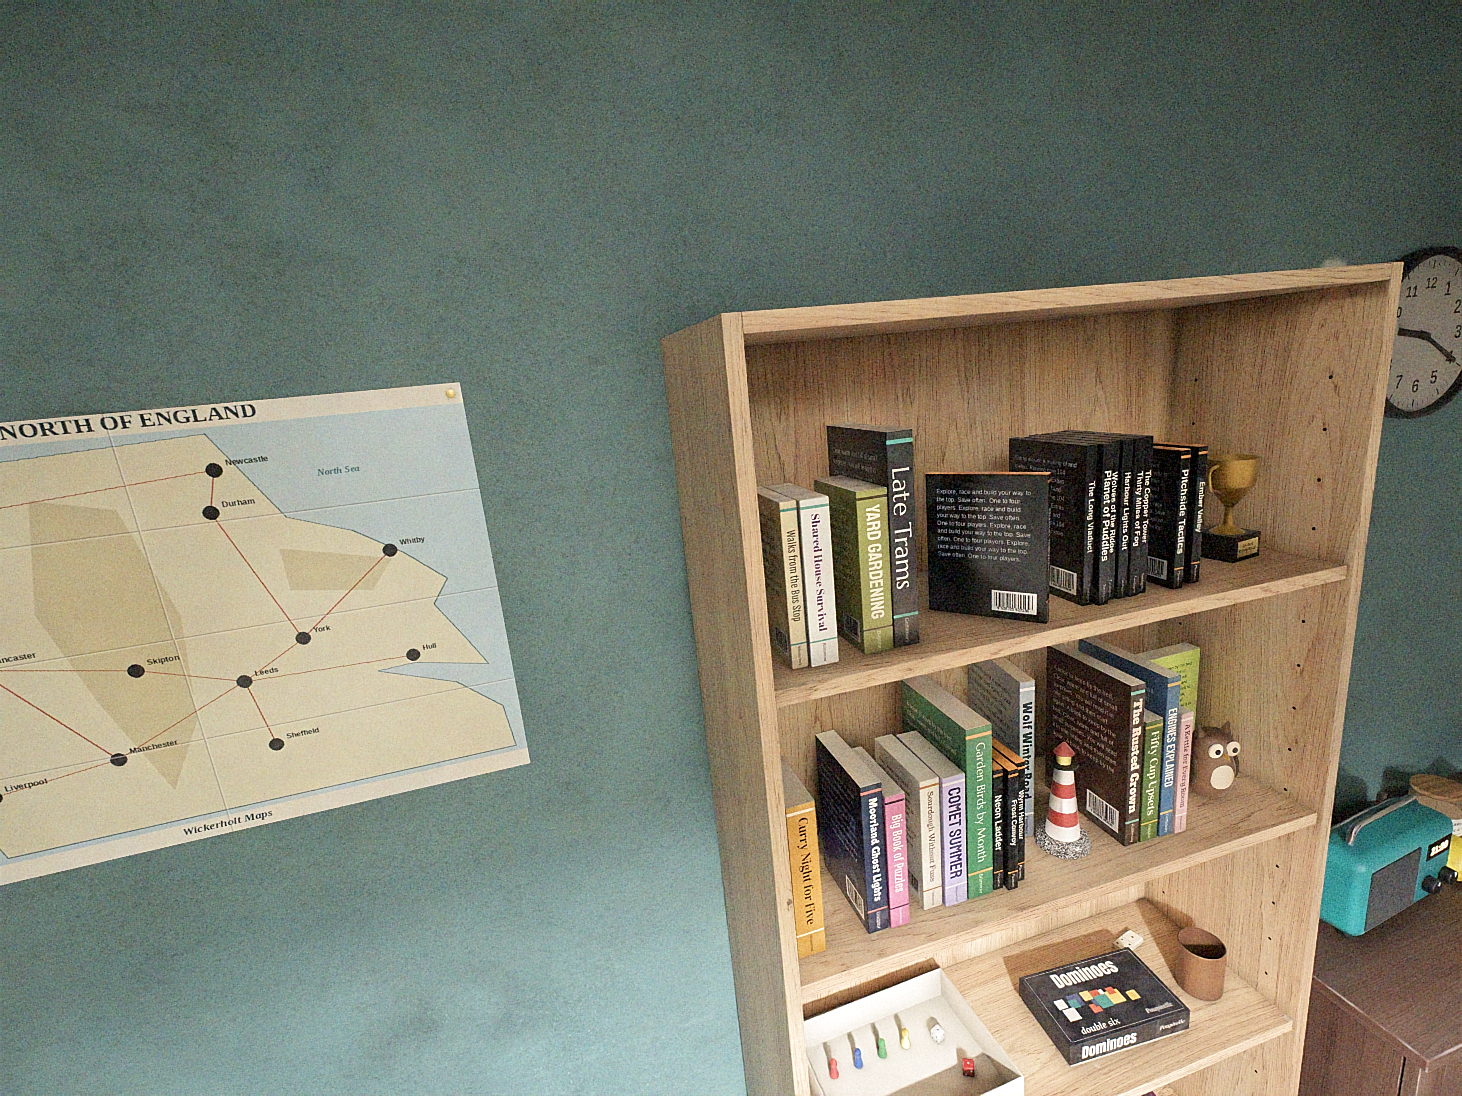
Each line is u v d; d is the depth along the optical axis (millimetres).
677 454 859
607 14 775
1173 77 989
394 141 743
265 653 810
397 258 766
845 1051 1051
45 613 742
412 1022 959
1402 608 1370
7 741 756
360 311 767
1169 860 892
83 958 824
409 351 788
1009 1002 1107
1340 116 1084
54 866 794
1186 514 821
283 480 778
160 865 826
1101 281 1025
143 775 800
